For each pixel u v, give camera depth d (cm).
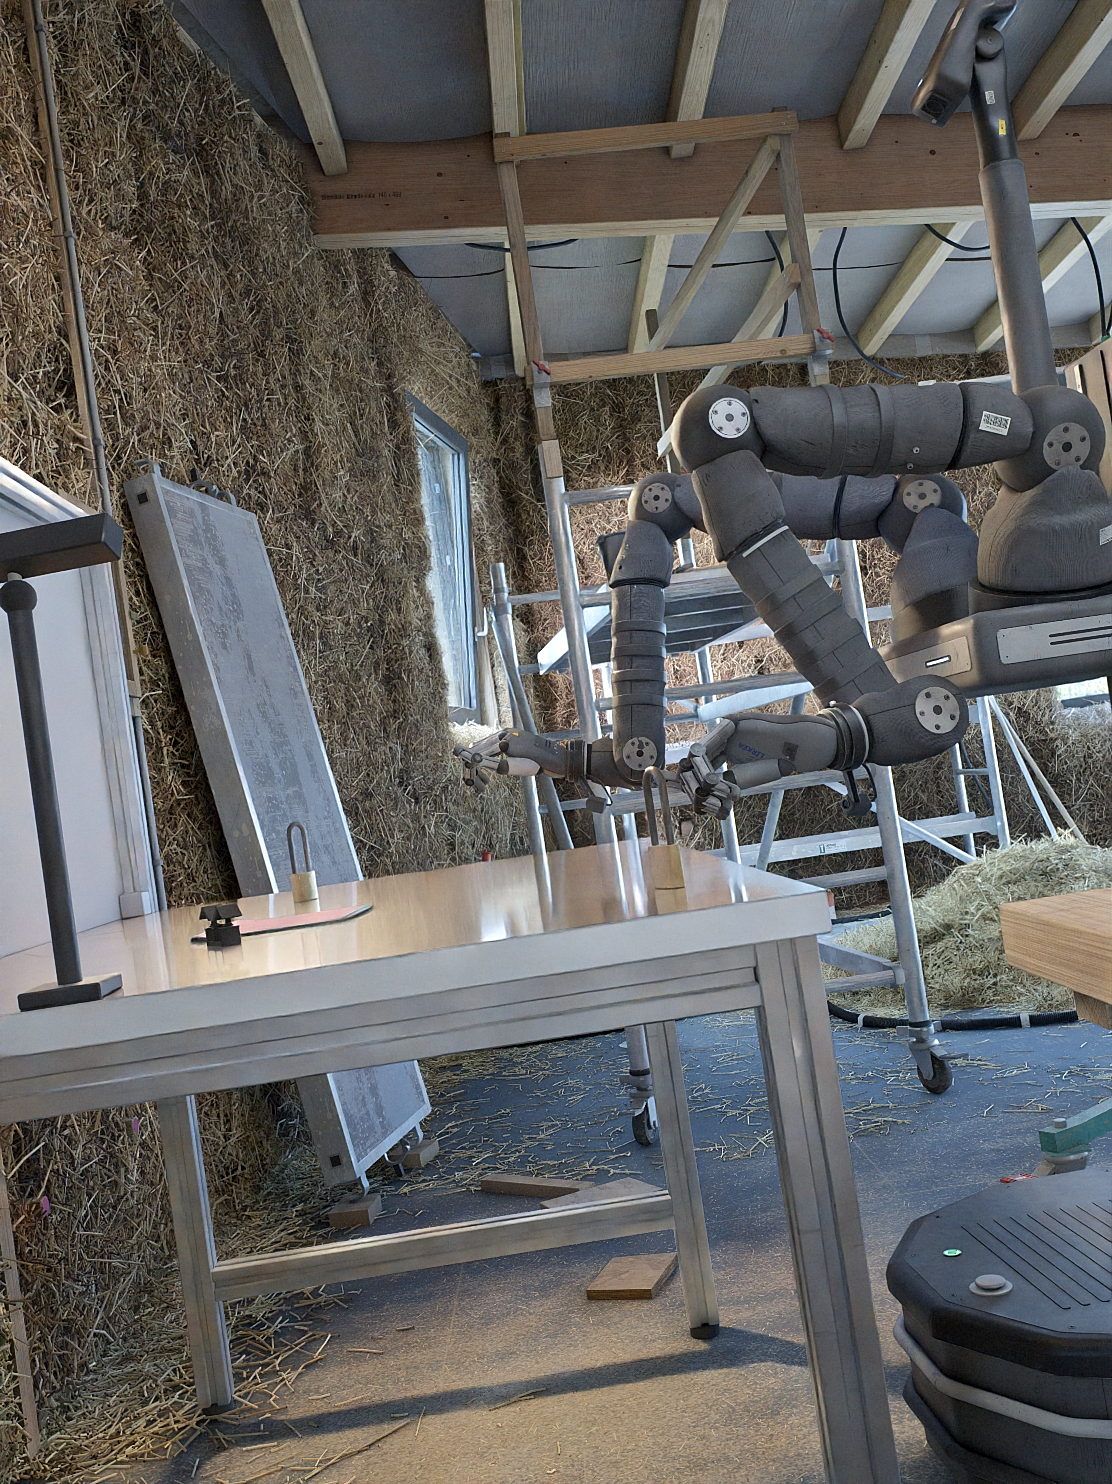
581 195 493.6
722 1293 238.0
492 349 731.3
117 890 218.2
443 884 181.6
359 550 478.5
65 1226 233.6
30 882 179.8
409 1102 351.1
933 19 431.5
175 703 328.3
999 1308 153.6
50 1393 211.9
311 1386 224.6
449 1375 220.9
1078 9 430.6
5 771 176.7
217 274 399.4
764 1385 201.0
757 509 141.6
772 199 493.5
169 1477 200.0
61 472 283.5
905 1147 306.5
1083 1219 176.2
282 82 450.2
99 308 322.0
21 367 277.4
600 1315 236.3
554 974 102.6
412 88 456.8
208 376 386.9
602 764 198.9
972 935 476.3
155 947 145.6
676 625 434.9
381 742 483.2
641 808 344.8
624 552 196.7
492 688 687.1
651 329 525.4
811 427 143.1
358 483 476.1
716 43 419.5
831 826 734.2
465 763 199.4
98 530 103.4
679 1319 229.6
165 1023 101.5
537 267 620.6
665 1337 223.1
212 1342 217.8
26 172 283.5
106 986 104.0
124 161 351.6
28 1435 197.8
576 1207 223.3
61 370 301.0
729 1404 196.7
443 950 102.3
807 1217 103.4
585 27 424.7
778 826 735.2
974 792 736.3
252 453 401.8
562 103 472.0
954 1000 452.0
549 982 103.4
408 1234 222.3
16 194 282.6
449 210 493.5
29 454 268.3
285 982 101.9
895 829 350.5
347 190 493.7
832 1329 103.2
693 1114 363.0
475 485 695.4
